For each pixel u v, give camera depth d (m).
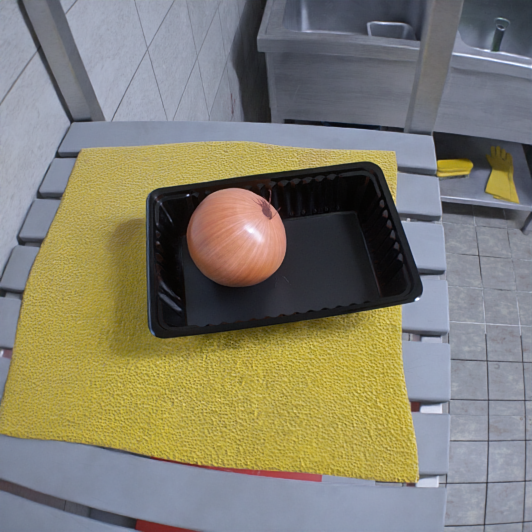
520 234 1.905
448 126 1.467
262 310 0.397
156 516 0.318
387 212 0.392
